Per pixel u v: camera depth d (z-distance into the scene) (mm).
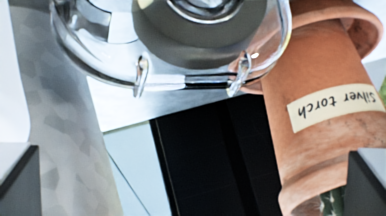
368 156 138
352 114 357
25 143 142
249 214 503
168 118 529
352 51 386
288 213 373
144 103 463
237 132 520
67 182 289
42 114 299
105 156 325
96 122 332
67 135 302
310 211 402
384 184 123
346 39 389
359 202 133
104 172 314
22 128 146
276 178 504
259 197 500
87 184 297
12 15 319
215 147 517
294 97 371
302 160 358
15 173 126
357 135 351
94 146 316
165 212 2039
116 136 1380
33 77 307
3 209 115
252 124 521
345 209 145
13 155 134
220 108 536
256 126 521
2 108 134
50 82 311
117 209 311
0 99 132
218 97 485
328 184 342
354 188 137
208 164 513
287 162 368
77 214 284
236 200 501
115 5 343
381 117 364
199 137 521
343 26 400
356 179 136
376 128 356
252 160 511
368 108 362
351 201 140
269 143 515
